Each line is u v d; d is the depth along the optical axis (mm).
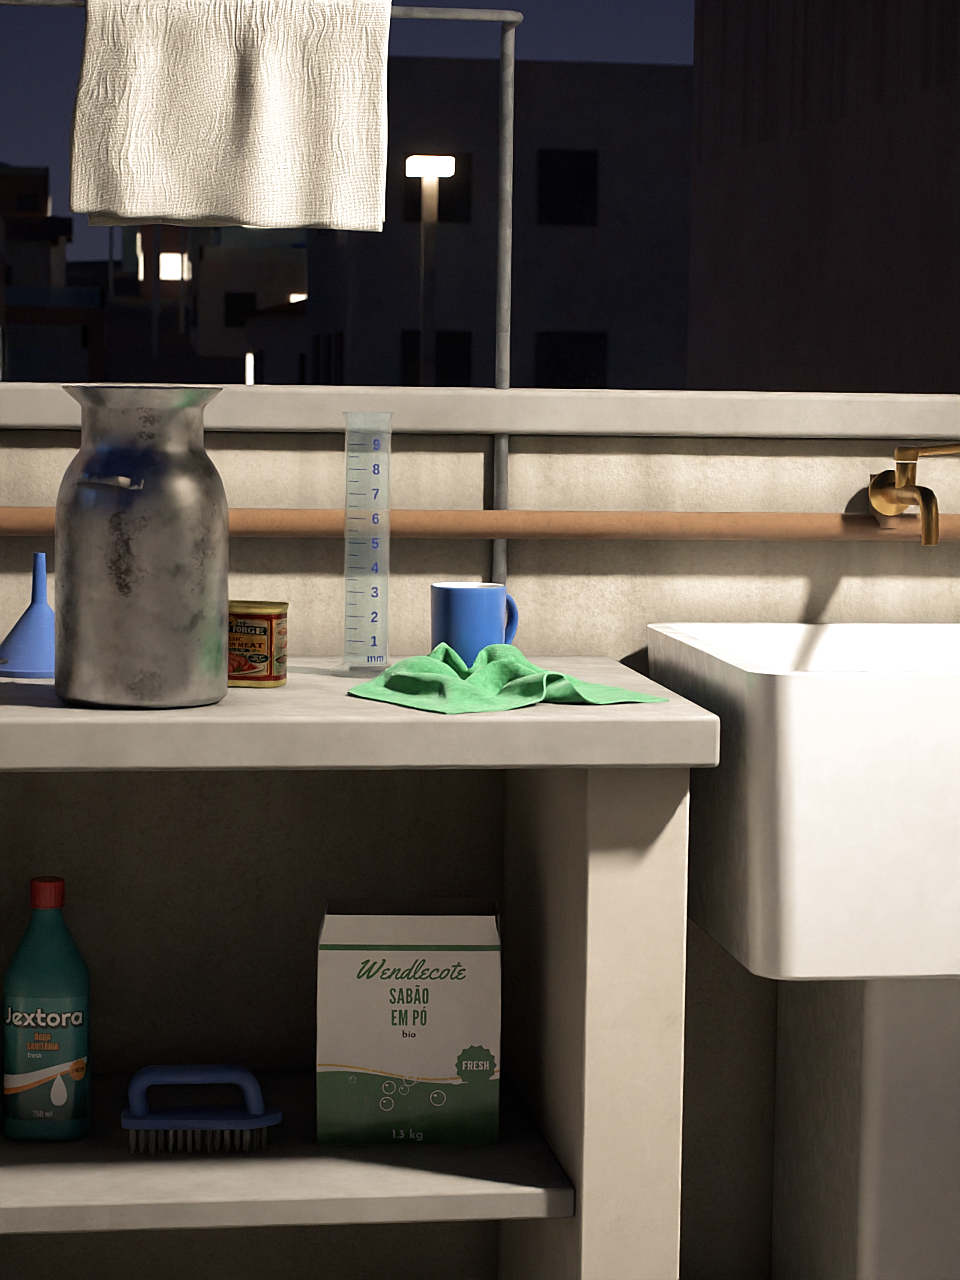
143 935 3183
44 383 3092
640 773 2715
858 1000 2943
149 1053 3196
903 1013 2913
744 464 3235
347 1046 2898
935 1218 2939
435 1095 2907
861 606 3271
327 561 3175
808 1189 3140
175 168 2998
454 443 3184
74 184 2979
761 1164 3315
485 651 2871
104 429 2657
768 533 3202
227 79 2997
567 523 3165
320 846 3203
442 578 3196
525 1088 3073
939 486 3271
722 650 2900
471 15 3038
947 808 2729
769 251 7092
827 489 3252
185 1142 2908
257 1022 3211
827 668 3223
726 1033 3294
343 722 2629
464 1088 2908
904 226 5947
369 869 3214
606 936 2725
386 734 2635
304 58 3009
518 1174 2810
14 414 3085
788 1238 3227
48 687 2831
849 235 6366
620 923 2726
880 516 3217
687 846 2730
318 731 2626
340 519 3127
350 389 3139
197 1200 2711
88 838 3164
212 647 2685
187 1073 2873
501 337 3165
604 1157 2745
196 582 2661
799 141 6802
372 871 3215
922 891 2737
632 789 2716
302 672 3005
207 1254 3227
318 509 3136
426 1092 2906
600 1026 2733
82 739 2594
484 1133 2913
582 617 3223
